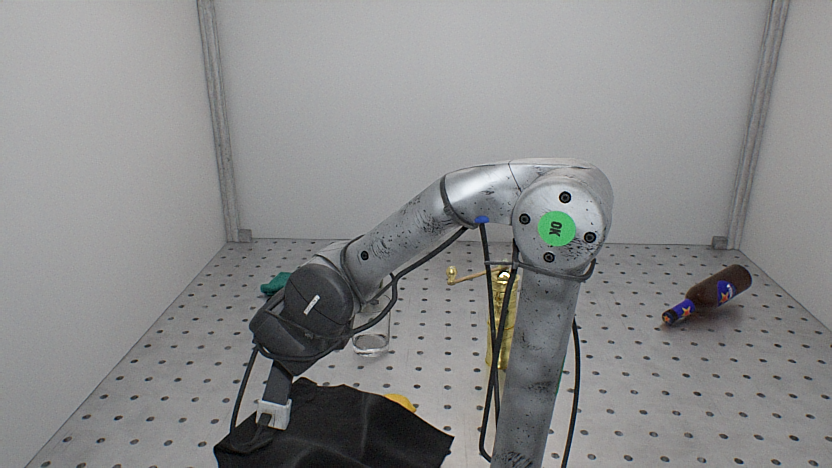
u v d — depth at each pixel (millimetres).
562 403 977
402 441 883
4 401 806
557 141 1508
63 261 928
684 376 1054
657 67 1432
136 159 1142
